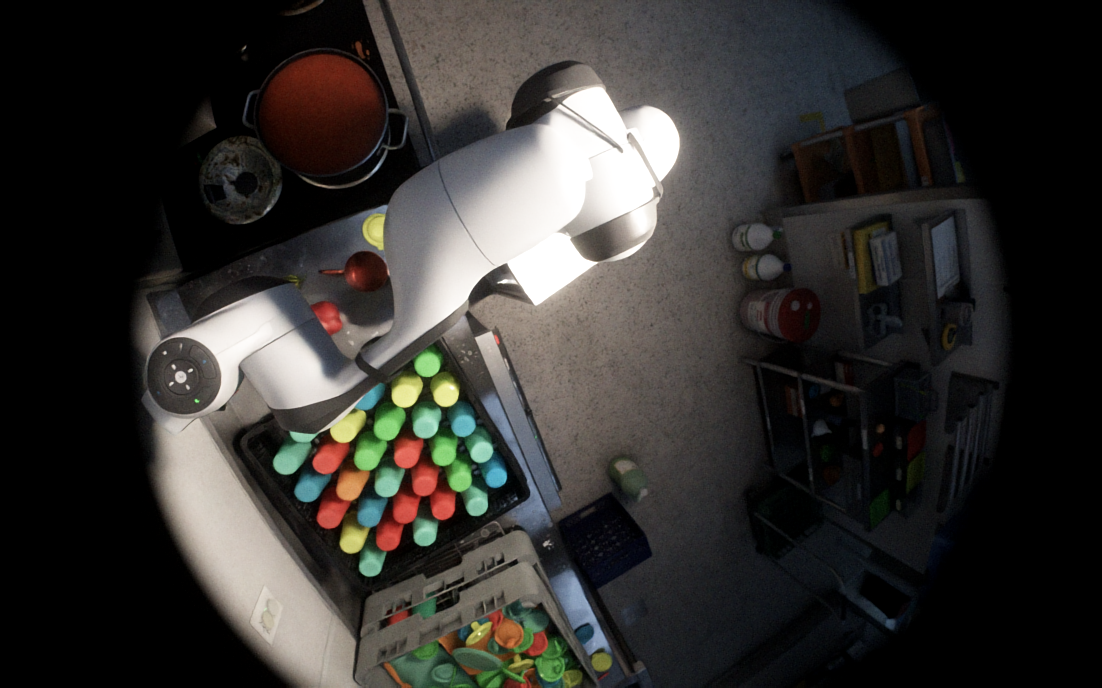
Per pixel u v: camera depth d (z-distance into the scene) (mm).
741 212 2262
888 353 1860
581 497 2225
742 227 2199
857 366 2073
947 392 1613
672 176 2076
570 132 359
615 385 2175
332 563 943
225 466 730
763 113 2206
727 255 2278
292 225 807
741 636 3003
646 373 2228
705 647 2868
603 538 2137
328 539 857
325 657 733
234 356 320
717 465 2530
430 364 855
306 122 690
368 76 711
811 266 2119
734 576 2804
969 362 1466
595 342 2090
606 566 1950
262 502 778
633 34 1870
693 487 2494
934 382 1665
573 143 361
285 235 805
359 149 732
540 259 1047
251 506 760
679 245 2160
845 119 2441
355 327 879
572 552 2271
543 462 1168
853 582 3497
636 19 1860
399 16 1516
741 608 2918
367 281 870
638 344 2179
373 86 718
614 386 2174
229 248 768
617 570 1871
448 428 982
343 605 895
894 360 1840
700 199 2156
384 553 936
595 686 990
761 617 3042
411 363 934
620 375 2174
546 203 320
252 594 626
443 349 855
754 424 2580
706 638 2847
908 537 2066
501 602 870
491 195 306
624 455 2273
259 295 351
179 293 735
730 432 2518
